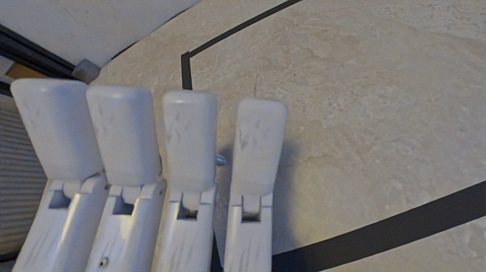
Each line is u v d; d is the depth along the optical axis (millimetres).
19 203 641
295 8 194
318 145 121
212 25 241
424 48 122
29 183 697
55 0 228
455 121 96
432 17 130
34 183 714
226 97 169
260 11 215
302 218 105
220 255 111
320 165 115
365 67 132
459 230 76
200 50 222
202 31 244
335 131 120
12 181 648
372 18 151
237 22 222
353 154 110
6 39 218
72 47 290
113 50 333
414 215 86
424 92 109
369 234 89
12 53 234
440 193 85
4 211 592
